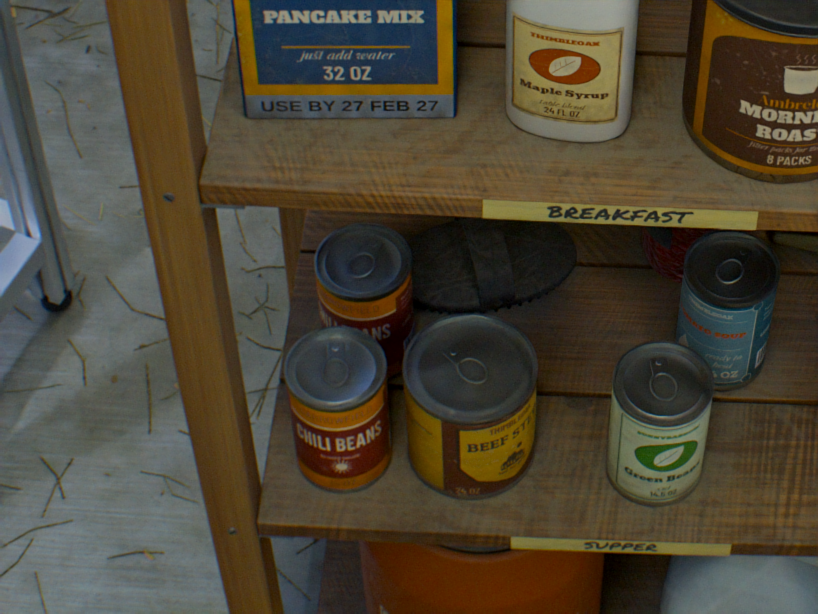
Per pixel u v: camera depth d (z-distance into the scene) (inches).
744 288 57.44
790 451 58.36
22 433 81.67
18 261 81.71
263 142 45.44
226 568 56.50
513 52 44.66
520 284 61.26
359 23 44.03
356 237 57.54
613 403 54.56
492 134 46.31
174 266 46.33
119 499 79.78
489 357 55.03
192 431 51.33
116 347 85.67
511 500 56.17
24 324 86.06
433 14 44.05
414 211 45.08
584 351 60.50
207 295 47.15
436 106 46.19
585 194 45.15
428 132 46.17
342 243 57.31
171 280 46.71
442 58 45.07
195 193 44.47
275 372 85.58
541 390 59.26
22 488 79.60
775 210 45.33
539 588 60.22
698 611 63.81
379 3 43.65
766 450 58.31
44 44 99.63
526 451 56.07
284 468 56.20
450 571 59.22
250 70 44.77
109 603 76.03
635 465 55.18
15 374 83.95
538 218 45.30
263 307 88.18
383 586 61.43
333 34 44.20
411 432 55.28
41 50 99.28
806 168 45.62
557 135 46.12
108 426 82.47
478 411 53.58
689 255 58.20
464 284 61.01
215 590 77.07
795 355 61.12
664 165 46.06
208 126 96.36
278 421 57.42
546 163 45.77
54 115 95.92
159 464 81.31
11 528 78.07
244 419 52.34
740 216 45.39
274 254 90.64
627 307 61.97
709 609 63.71
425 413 53.59
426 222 63.85
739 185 45.80
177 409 83.54
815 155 45.37
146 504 79.75
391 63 45.03
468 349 55.18
